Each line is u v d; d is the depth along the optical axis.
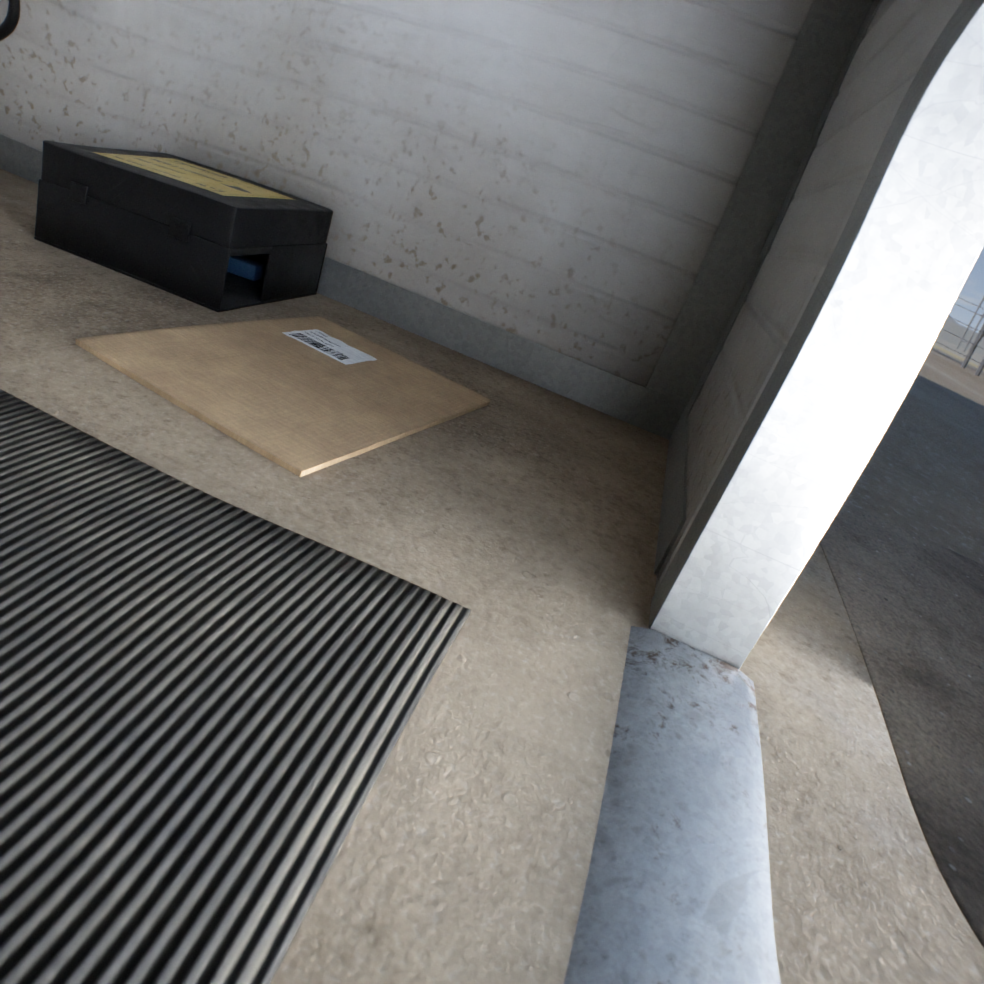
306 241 0.716
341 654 0.276
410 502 0.418
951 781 0.339
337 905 0.188
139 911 0.163
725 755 0.299
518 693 0.297
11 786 0.180
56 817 0.176
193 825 0.190
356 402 0.523
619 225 0.684
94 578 0.265
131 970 0.154
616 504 0.526
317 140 0.740
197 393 0.445
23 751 0.189
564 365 0.744
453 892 0.204
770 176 0.629
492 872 0.215
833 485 0.323
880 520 0.740
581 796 0.257
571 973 0.190
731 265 0.666
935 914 0.257
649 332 0.710
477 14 0.651
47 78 0.805
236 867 0.183
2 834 0.170
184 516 0.323
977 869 0.287
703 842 0.249
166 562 0.289
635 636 0.367
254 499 0.364
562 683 0.313
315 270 0.762
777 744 0.324
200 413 0.421
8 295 0.494
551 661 0.324
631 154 0.659
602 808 0.254
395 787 0.233
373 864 0.204
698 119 0.632
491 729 0.273
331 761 0.229
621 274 0.699
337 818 0.210
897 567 0.619
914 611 0.536
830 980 0.216
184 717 0.224
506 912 0.203
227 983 0.156
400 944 0.183
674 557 0.394
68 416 0.373
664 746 0.292
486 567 0.380
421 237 0.744
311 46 0.705
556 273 0.717
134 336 0.494
